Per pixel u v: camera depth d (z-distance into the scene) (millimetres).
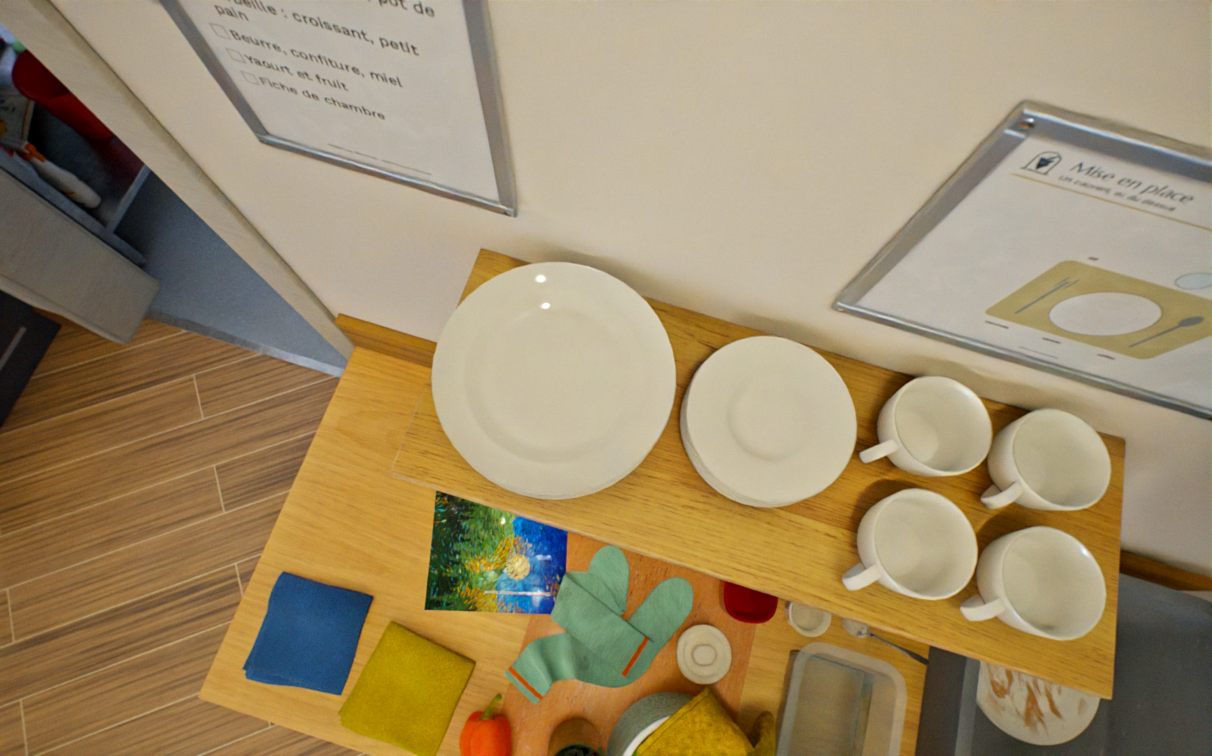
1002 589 504
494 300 562
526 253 619
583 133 428
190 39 445
